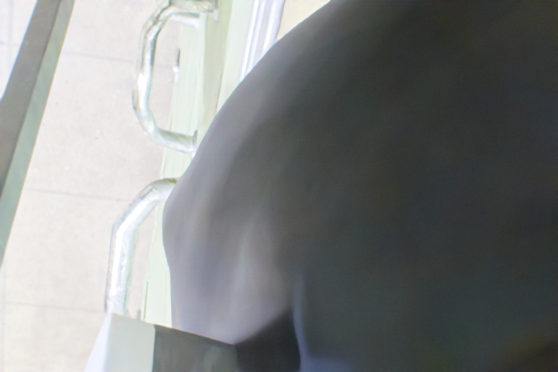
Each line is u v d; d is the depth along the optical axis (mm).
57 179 1306
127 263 382
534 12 92
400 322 85
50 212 1341
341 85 99
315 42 106
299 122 100
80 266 1407
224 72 422
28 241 1371
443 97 91
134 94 531
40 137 1262
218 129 115
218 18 499
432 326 83
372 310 87
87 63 1197
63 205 1334
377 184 89
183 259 117
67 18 793
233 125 111
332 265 90
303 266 92
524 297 80
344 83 99
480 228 84
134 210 365
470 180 86
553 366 75
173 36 1181
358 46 101
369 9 104
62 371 1545
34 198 1324
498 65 90
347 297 88
